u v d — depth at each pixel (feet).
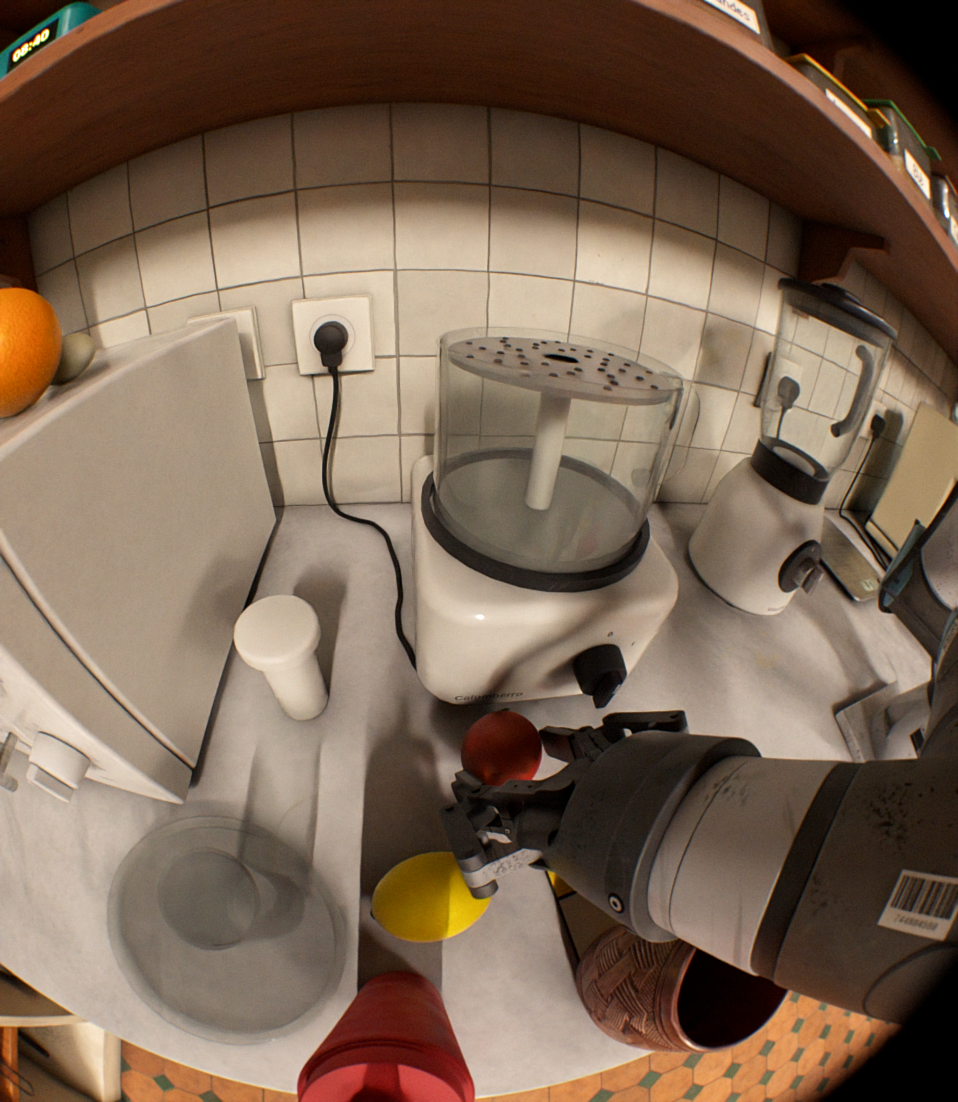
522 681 0.896
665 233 0.983
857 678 0.803
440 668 0.894
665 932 0.211
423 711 1.010
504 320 1.282
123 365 0.637
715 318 1.163
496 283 1.195
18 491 0.384
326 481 1.588
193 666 0.886
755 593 1.081
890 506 1.226
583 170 0.883
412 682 1.083
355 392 1.469
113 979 0.355
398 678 1.095
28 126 0.284
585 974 0.371
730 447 1.544
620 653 0.796
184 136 0.748
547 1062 0.265
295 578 1.426
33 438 0.405
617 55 0.316
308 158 0.898
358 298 1.203
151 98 0.442
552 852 0.365
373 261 1.154
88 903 0.498
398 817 0.784
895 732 0.469
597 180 0.900
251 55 0.390
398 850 0.720
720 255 0.984
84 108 0.347
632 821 0.275
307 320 1.246
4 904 0.385
